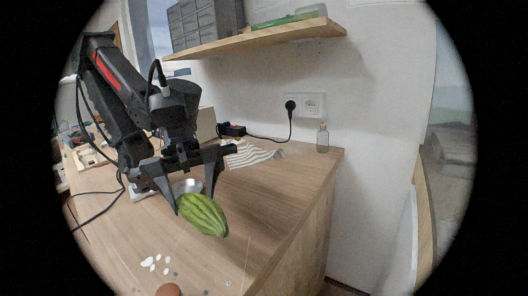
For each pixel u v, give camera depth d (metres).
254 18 0.666
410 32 0.426
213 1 0.561
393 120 0.527
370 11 0.462
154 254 0.297
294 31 0.425
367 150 0.603
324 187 0.486
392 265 0.496
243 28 0.633
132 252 0.299
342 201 0.723
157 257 0.291
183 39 0.759
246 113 0.853
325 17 0.364
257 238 0.322
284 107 0.681
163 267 0.274
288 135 0.762
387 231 0.651
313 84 0.632
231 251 0.300
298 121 0.714
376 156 0.592
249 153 0.631
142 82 0.359
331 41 0.551
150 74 0.253
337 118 0.625
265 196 0.431
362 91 0.551
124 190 0.448
